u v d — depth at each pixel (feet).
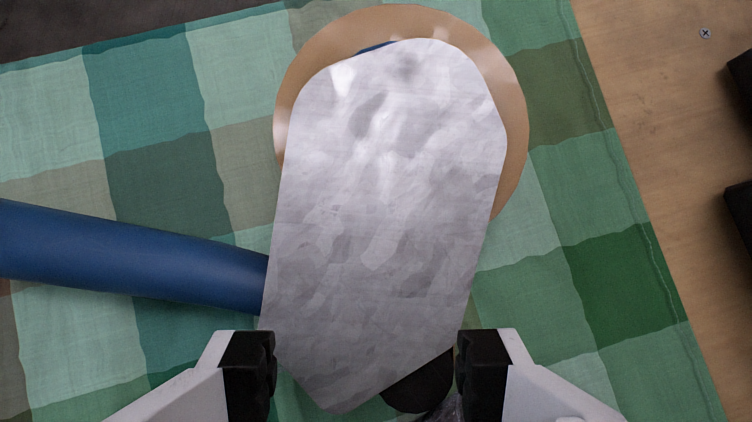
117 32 3.818
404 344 0.601
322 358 0.593
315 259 0.603
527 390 0.325
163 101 0.836
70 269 0.631
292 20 0.877
